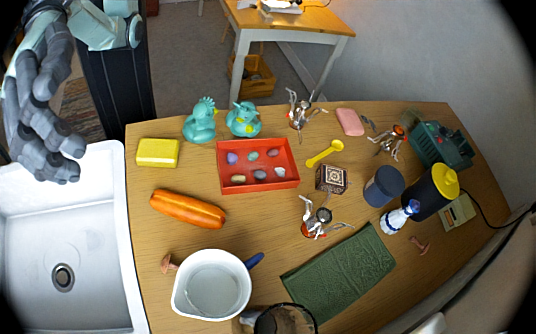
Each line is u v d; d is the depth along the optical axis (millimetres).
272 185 521
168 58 2100
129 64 776
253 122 577
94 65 661
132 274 392
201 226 455
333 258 474
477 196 682
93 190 613
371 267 477
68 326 445
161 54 2120
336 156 628
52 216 596
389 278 479
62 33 143
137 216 452
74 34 313
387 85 1347
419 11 960
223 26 2580
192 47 2250
